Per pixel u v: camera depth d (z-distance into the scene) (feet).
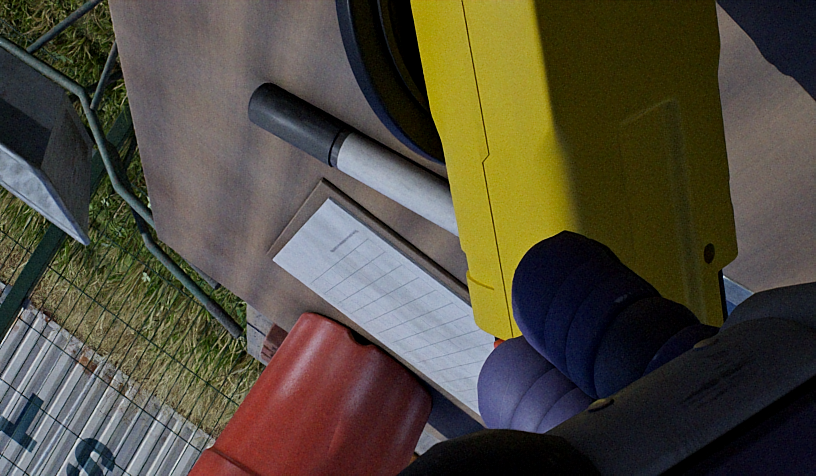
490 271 0.778
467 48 0.721
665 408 0.292
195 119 2.177
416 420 2.918
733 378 0.297
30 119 10.740
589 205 0.722
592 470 0.275
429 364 2.631
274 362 2.936
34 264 14.013
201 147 2.315
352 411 2.804
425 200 1.657
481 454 0.273
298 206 2.253
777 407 0.293
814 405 0.296
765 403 0.292
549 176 0.711
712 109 0.783
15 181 12.364
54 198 10.908
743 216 1.248
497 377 0.564
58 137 10.944
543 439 0.284
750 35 0.979
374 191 1.911
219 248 3.029
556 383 0.547
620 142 0.742
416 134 0.797
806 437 0.291
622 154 0.745
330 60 1.566
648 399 0.297
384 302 2.405
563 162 0.708
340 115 1.715
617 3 0.718
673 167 0.774
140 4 1.826
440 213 1.650
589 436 0.287
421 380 2.906
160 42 1.923
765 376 0.298
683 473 0.279
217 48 1.786
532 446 0.275
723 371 0.301
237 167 2.280
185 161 2.485
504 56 0.700
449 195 1.650
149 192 2.973
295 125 1.725
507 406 0.556
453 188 0.785
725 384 0.296
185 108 2.156
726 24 0.986
